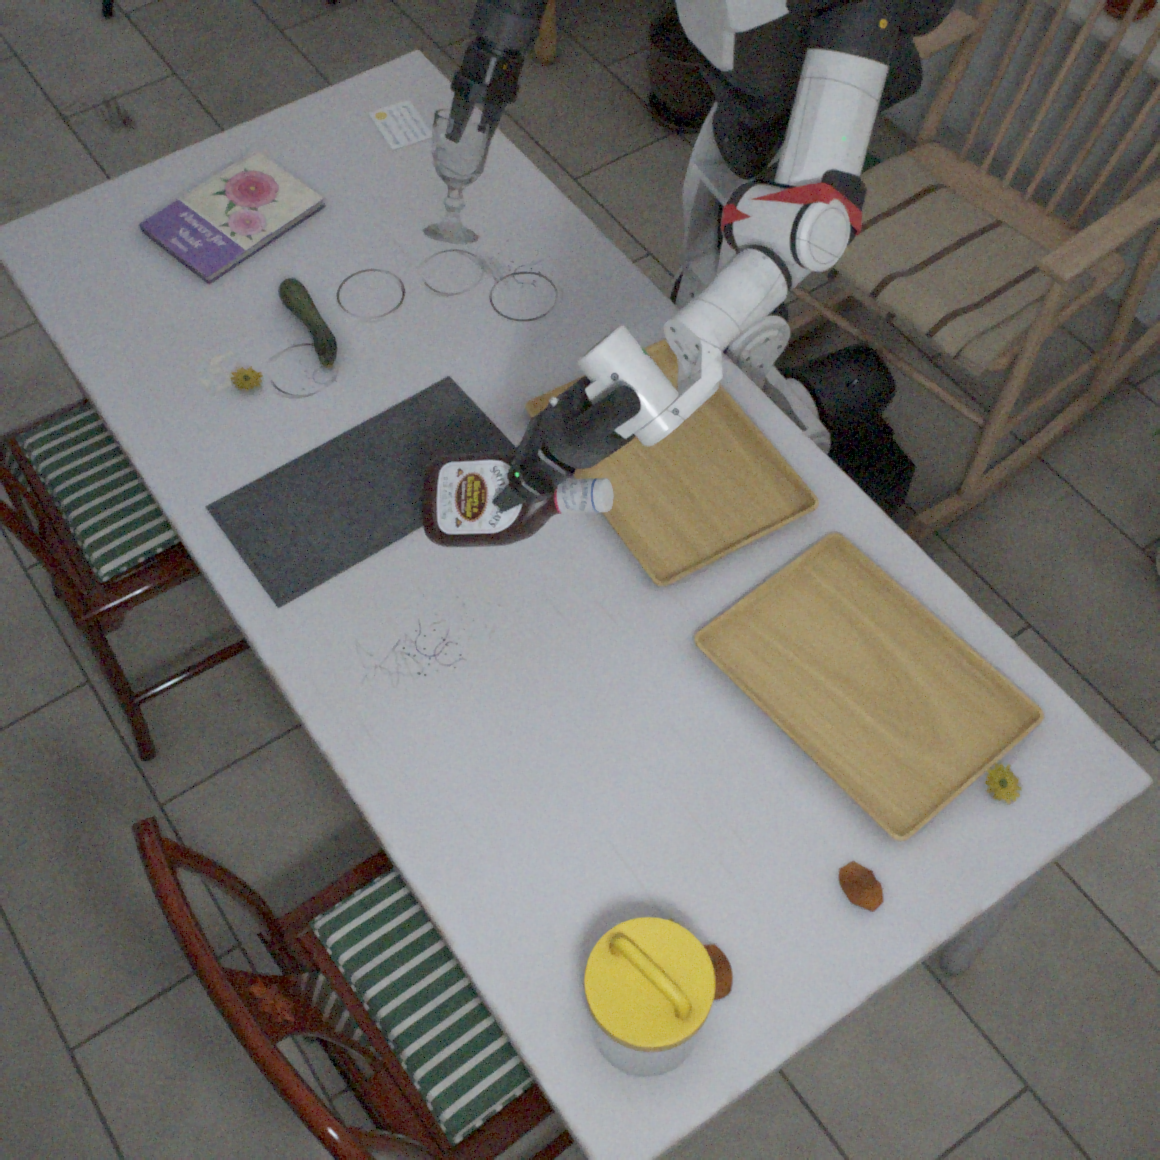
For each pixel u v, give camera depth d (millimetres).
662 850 1636
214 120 3449
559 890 1610
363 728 1726
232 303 2120
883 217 2612
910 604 1804
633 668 1770
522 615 1814
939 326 2424
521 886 1613
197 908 2349
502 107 1947
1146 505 2793
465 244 2187
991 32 3020
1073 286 2527
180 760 2499
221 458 1958
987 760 1691
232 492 1921
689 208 2074
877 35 1485
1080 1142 2138
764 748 1708
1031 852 1632
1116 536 2752
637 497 1915
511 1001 1541
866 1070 2198
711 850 1636
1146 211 2327
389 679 1763
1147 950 2300
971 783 1660
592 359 1469
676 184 3313
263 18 3671
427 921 1840
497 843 1642
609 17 3664
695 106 3336
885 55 1501
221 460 1956
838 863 1626
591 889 1611
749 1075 1496
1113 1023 2236
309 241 2192
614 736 1718
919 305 2452
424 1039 1756
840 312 3085
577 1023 1528
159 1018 2249
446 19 3664
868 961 1563
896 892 1607
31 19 3674
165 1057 2215
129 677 2592
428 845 1641
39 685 2584
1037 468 2845
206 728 2533
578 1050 1512
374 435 1974
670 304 2114
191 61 3575
